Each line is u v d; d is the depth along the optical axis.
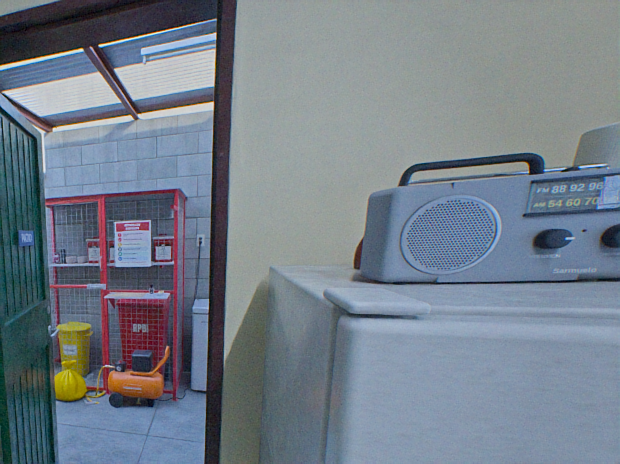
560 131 0.755
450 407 0.345
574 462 0.328
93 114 4.118
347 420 0.375
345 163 0.860
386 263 0.525
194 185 3.913
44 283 2.169
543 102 0.754
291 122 0.877
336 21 0.820
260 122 0.896
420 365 0.345
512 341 0.323
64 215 4.427
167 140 3.911
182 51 2.392
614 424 0.316
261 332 0.987
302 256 0.923
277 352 0.754
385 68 0.809
